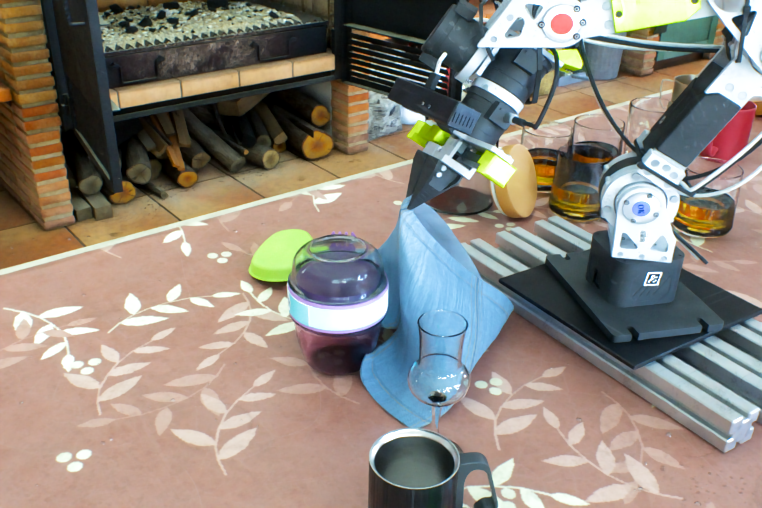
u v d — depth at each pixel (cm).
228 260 109.7
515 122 81.4
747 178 82.9
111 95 270.2
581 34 78.6
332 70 321.4
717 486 74.8
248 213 121.1
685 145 82.8
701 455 78.3
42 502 71.3
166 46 279.3
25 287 101.8
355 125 336.7
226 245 113.1
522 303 98.5
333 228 118.7
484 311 89.8
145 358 90.1
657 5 76.8
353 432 80.2
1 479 73.6
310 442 78.8
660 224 86.5
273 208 122.8
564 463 77.0
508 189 116.6
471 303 88.5
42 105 257.4
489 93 83.1
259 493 72.8
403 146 351.0
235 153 318.3
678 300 92.6
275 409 82.9
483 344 87.4
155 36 280.4
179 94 284.7
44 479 73.7
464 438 79.7
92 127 236.7
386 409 82.9
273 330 95.4
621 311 90.3
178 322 96.4
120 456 76.5
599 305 91.3
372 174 134.7
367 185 131.2
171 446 77.9
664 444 79.6
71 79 243.8
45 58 252.5
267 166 323.8
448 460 67.2
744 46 76.7
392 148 348.7
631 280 89.3
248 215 120.6
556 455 77.9
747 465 77.3
